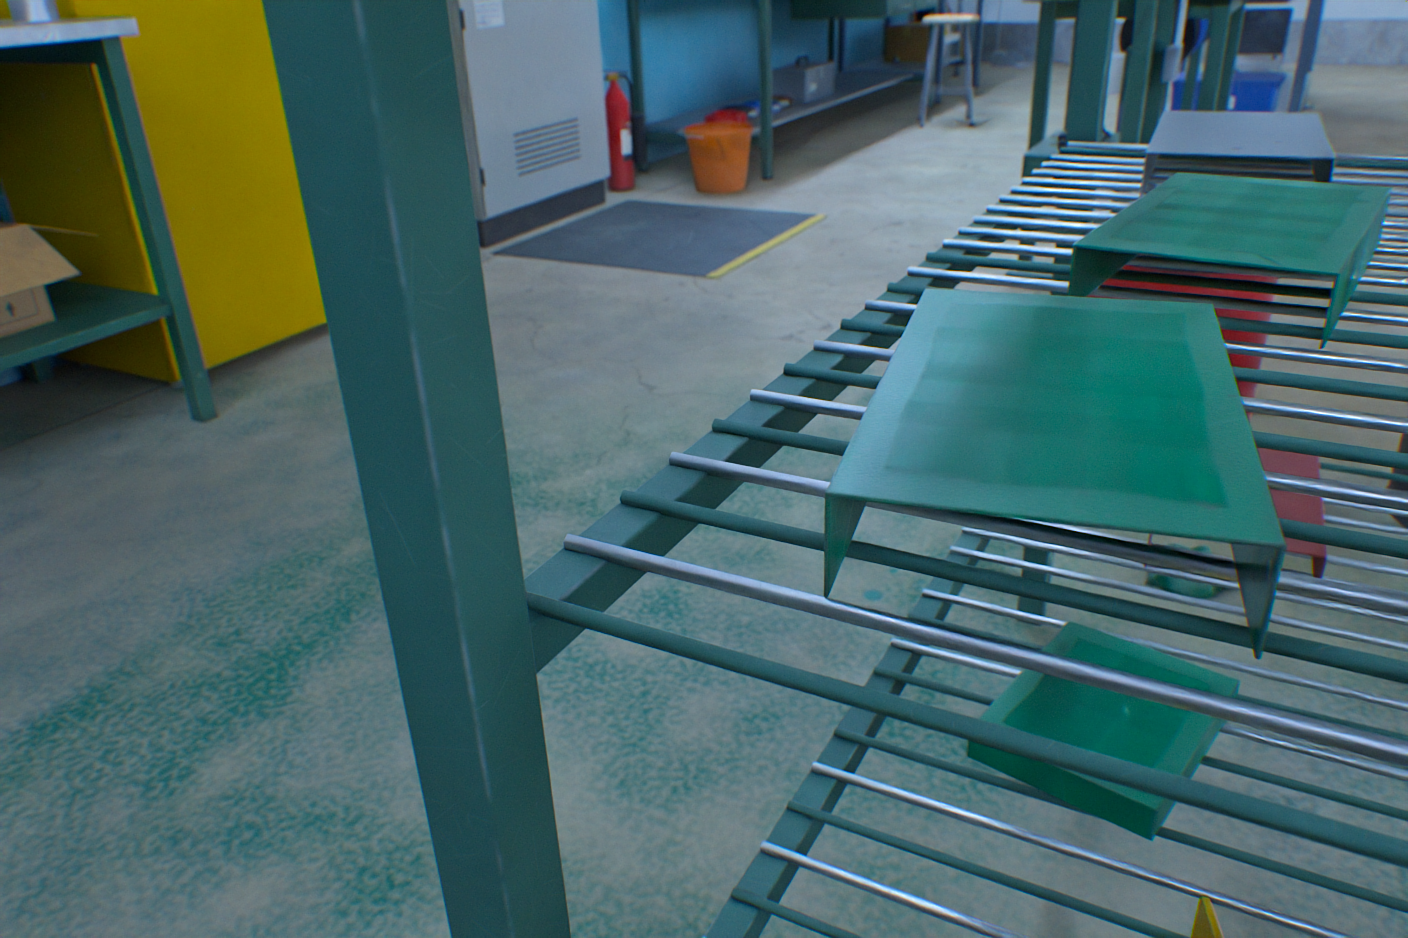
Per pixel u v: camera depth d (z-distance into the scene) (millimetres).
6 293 2001
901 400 459
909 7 5808
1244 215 728
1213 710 343
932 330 539
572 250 3693
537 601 412
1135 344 509
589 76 4101
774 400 590
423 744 398
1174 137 1011
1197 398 446
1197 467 389
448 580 352
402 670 385
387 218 300
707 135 4333
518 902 422
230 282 2651
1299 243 656
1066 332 528
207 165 2539
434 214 313
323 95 293
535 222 4013
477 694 374
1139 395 452
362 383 333
